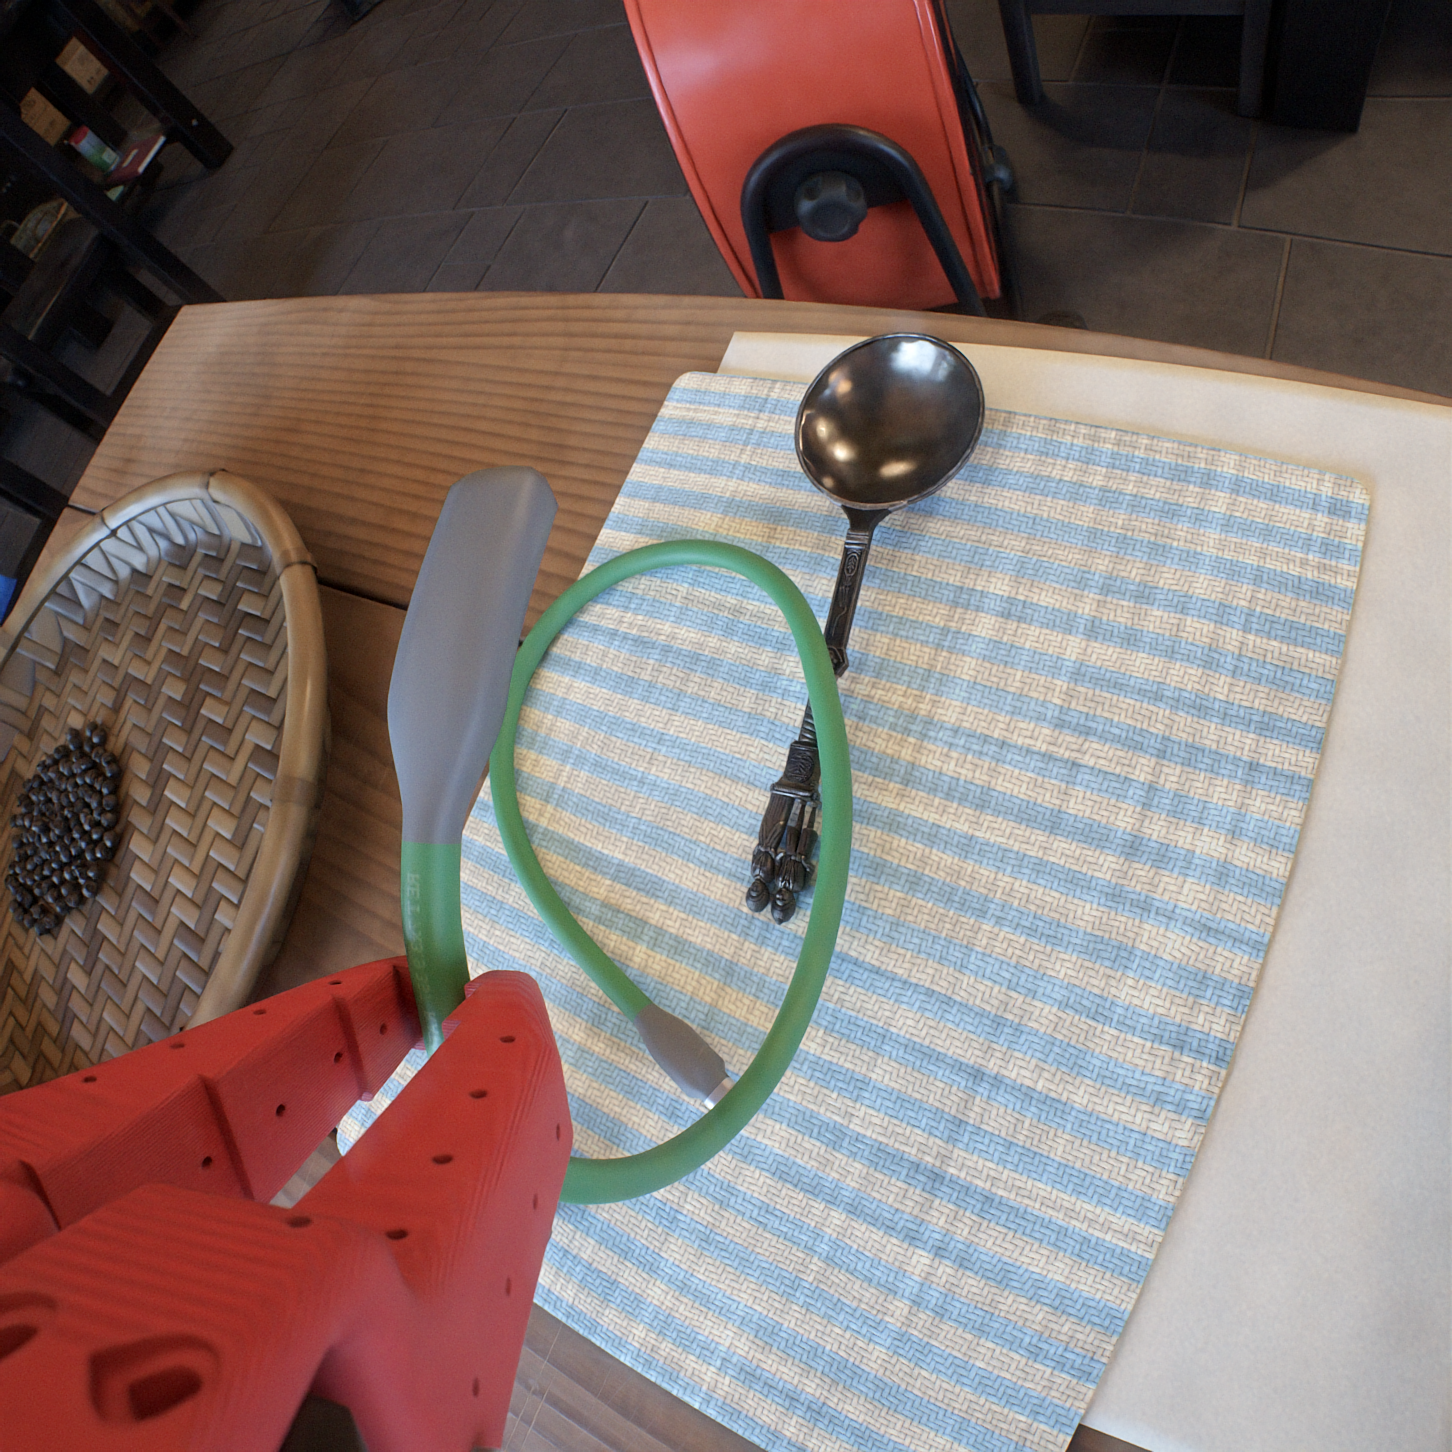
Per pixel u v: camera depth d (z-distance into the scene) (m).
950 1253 0.180
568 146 1.694
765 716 0.239
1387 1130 0.157
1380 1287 0.147
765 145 0.696
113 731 0.352
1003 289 1.128
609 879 0.241
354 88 2.259
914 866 0.212
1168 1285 0.164
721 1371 0.189
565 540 0.289
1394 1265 0.148
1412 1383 0.140
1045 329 0.248
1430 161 0.994
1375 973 0.167
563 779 0.256
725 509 0.265
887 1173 0.191
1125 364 0.234
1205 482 0.213
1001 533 0.230
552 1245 0.213
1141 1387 0.158
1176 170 1.140
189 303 1.649
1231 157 1.112
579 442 0.301
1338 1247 0.153
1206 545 0.208
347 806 0.289
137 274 2.427
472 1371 0.056
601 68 1.767
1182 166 1.138
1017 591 0.223
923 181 0.686
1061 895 0.197
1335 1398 0.144
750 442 0.270
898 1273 0.183
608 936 0.235
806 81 0.648
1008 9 1.135
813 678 0.218
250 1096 0.084
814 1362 0.182
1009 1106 0.186
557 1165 0.084
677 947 0.227
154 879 0.311
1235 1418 0.149
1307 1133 0.163
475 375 0.336
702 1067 0.205
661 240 1.475
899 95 0.645
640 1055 0.222
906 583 0.236
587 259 1.533
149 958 0.300
